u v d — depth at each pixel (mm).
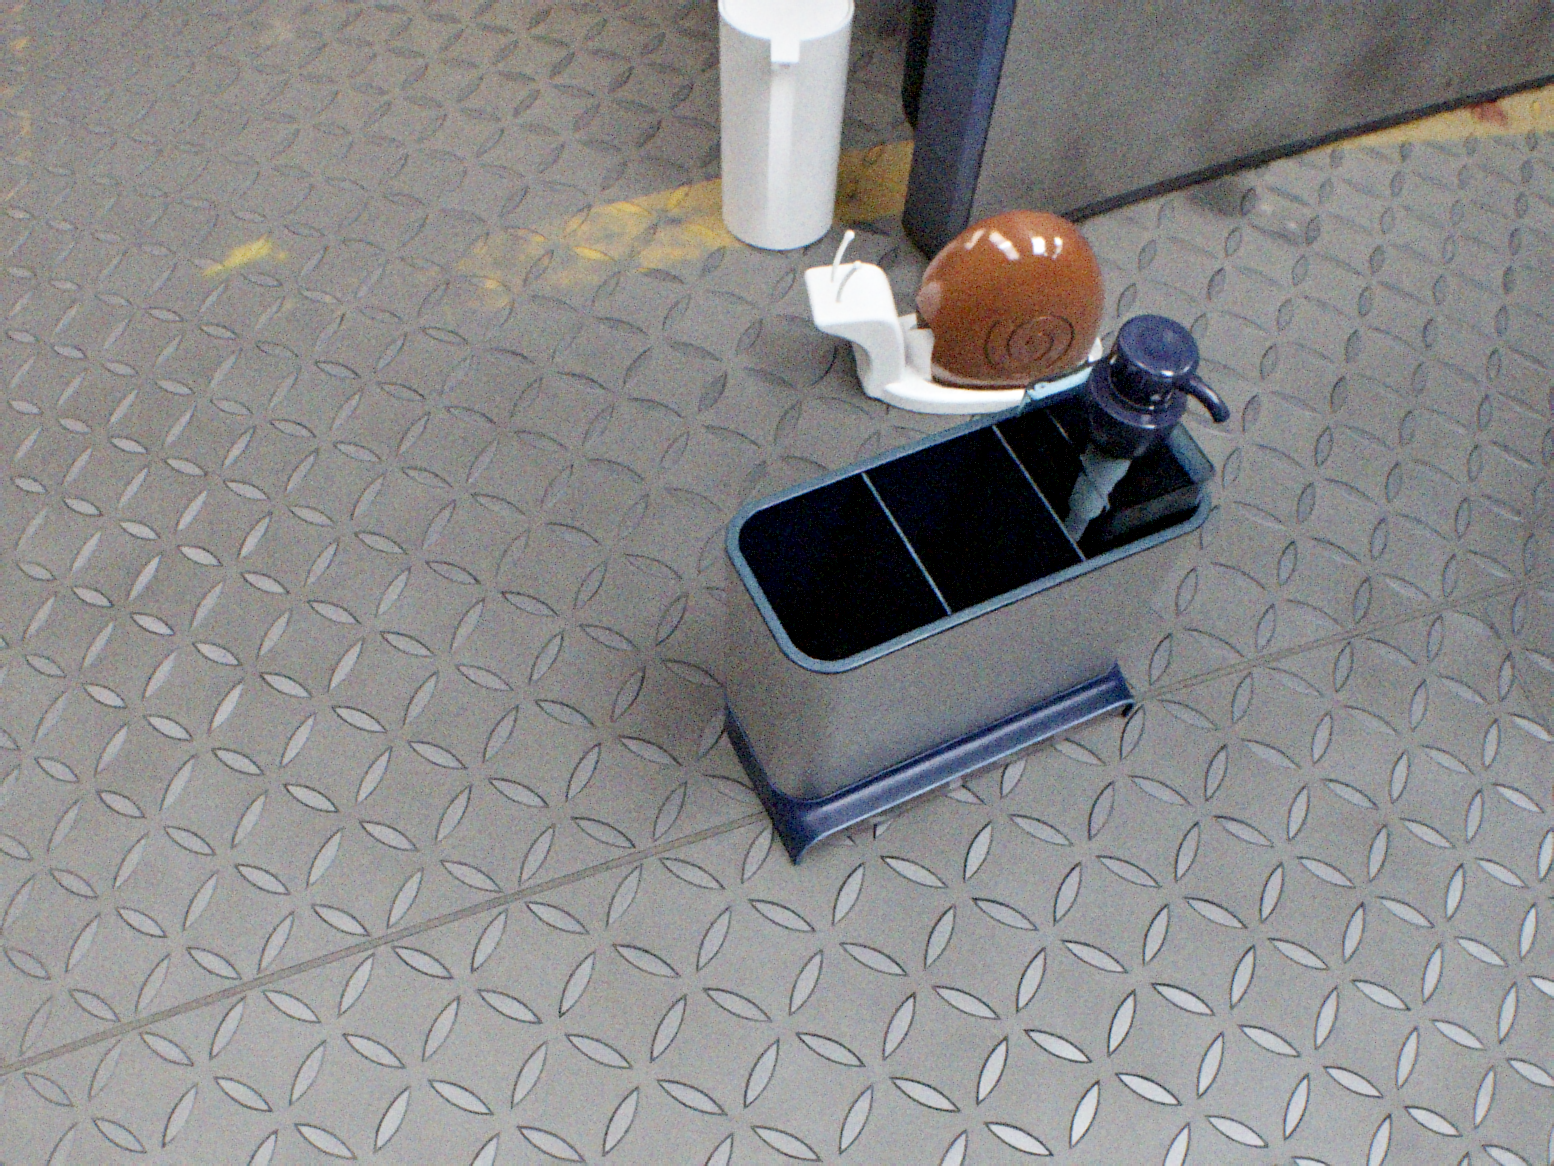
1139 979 530
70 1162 510
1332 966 531
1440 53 621
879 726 465
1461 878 542
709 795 555
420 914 541
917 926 538
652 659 574
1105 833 549
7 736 569
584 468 606
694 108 685
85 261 661
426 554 592
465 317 636
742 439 610
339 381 625
